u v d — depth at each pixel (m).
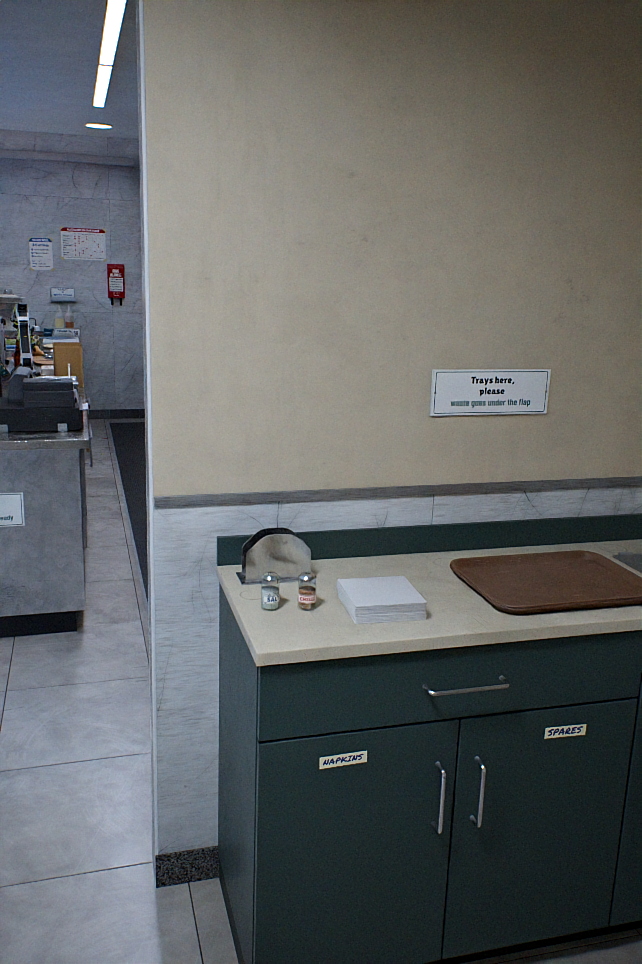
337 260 2.056
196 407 2.053
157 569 2.129
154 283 1.956
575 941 2.217
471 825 1.945
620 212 2.224
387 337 2.139
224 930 2.210
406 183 2.055
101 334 8.695
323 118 1.965
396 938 1.967
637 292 2.296
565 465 2.371
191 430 2.064
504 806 1.957
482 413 2.254
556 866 2.044
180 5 1.829
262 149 1.946
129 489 6.288
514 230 2.158
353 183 2.021
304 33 1.909
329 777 1.810
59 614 3.860
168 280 1.962
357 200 2.033
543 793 1.978
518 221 2.155
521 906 2.046
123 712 3.232
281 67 1.914
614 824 2.061
